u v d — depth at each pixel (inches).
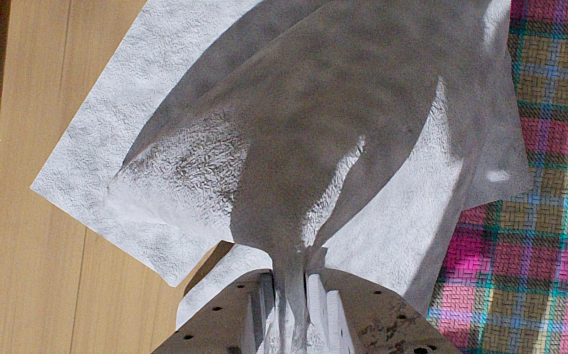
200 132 5.45
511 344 7.82
